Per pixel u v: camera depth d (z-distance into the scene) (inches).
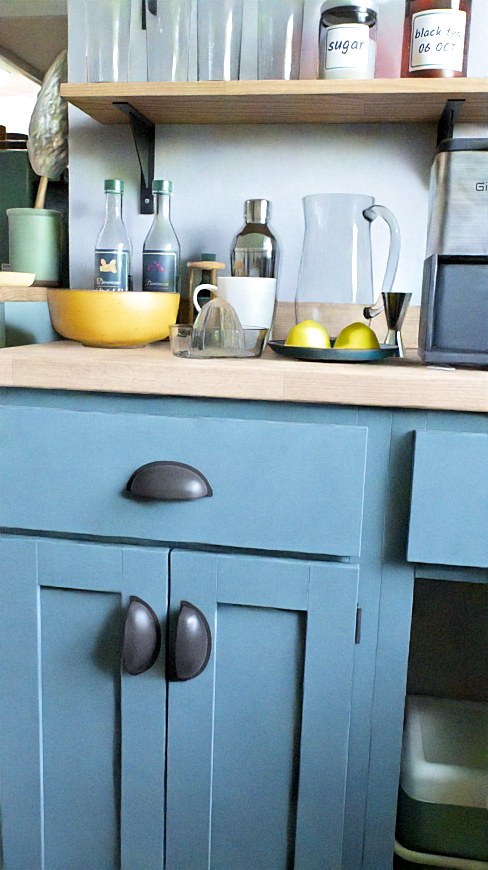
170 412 34.90
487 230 32.25
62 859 39.44
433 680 51.92
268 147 48.17
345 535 33.69
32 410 35.14
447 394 31.71
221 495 34.32
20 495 35.97
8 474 35.89
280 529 34.13
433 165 34.62
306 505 33.75
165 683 36.41
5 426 35.50
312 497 33.64
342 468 33.20
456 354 33.35
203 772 36.86
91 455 35.03
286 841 37.10
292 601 34.63
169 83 41.57
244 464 33.90
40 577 36.54
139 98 42.51
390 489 33.82
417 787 39.79
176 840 37.76
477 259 36.07
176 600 35.56
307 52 46.83
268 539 34.31
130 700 36.85
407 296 40.06
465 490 32.48
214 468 34.16
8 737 38.35
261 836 37.29
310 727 35.53
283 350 36.04
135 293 38.28
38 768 38.37
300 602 34.57
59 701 37.88
